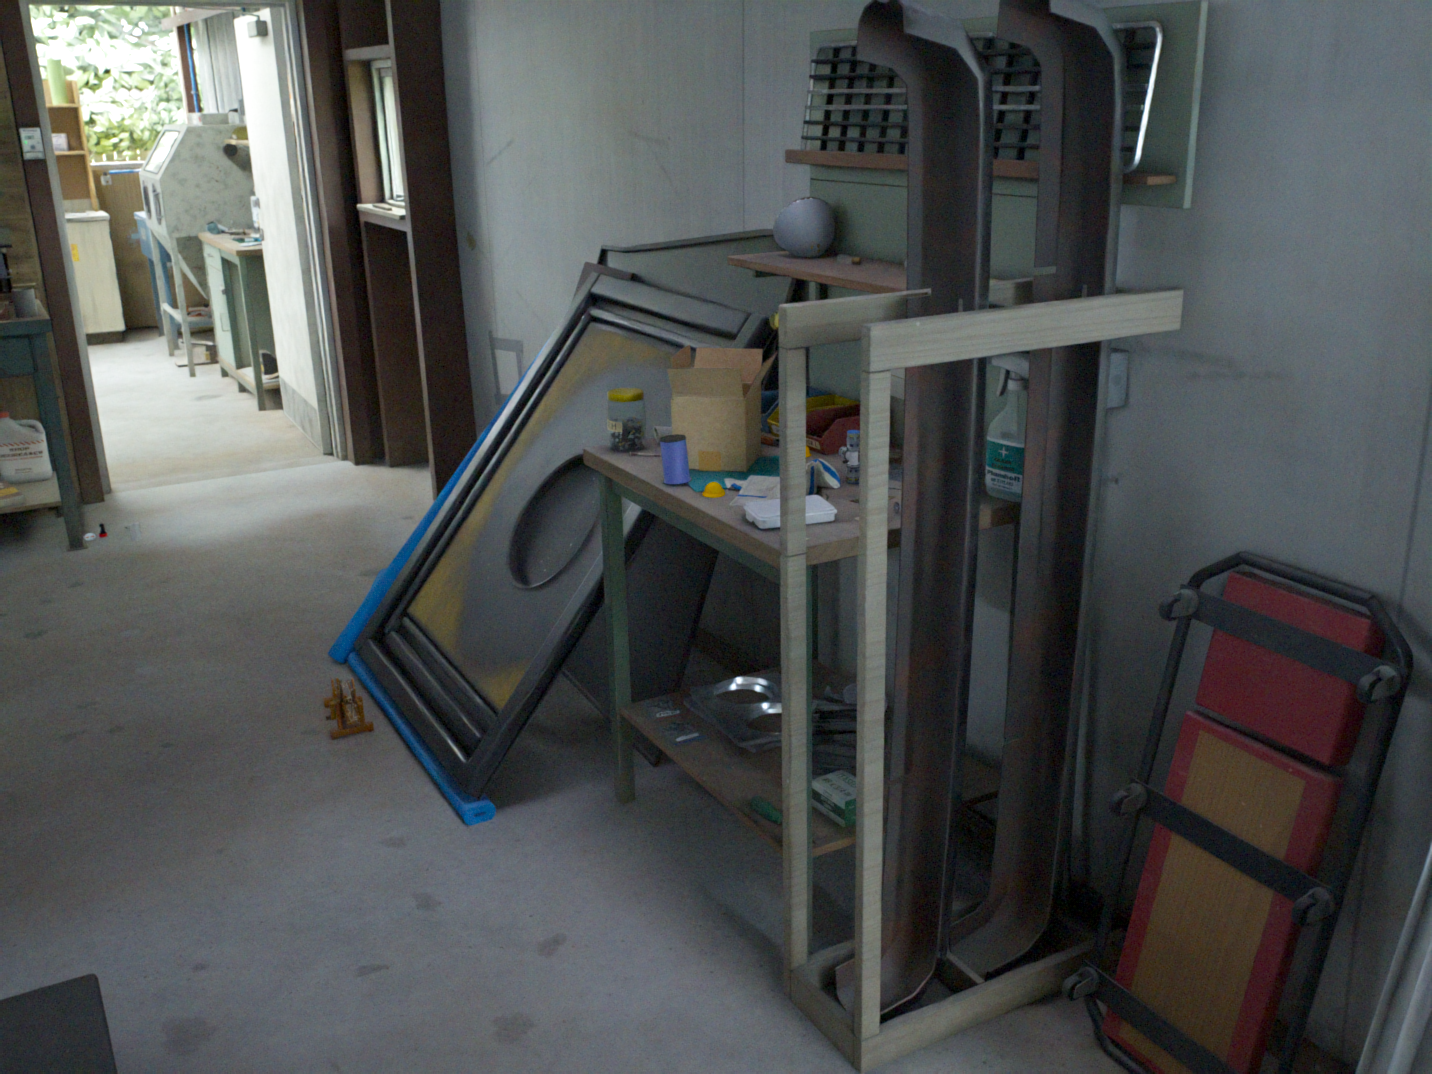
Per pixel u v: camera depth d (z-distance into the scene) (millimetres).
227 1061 2469
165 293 9313
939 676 2452
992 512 2562
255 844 3181
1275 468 2212
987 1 2623
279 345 7174
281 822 3274
